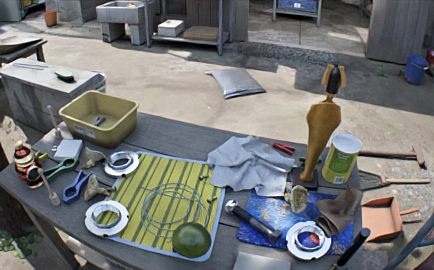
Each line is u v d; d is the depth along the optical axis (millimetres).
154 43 3247
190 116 1840
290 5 4189
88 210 502
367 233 311
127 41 3357
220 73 2309
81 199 546
